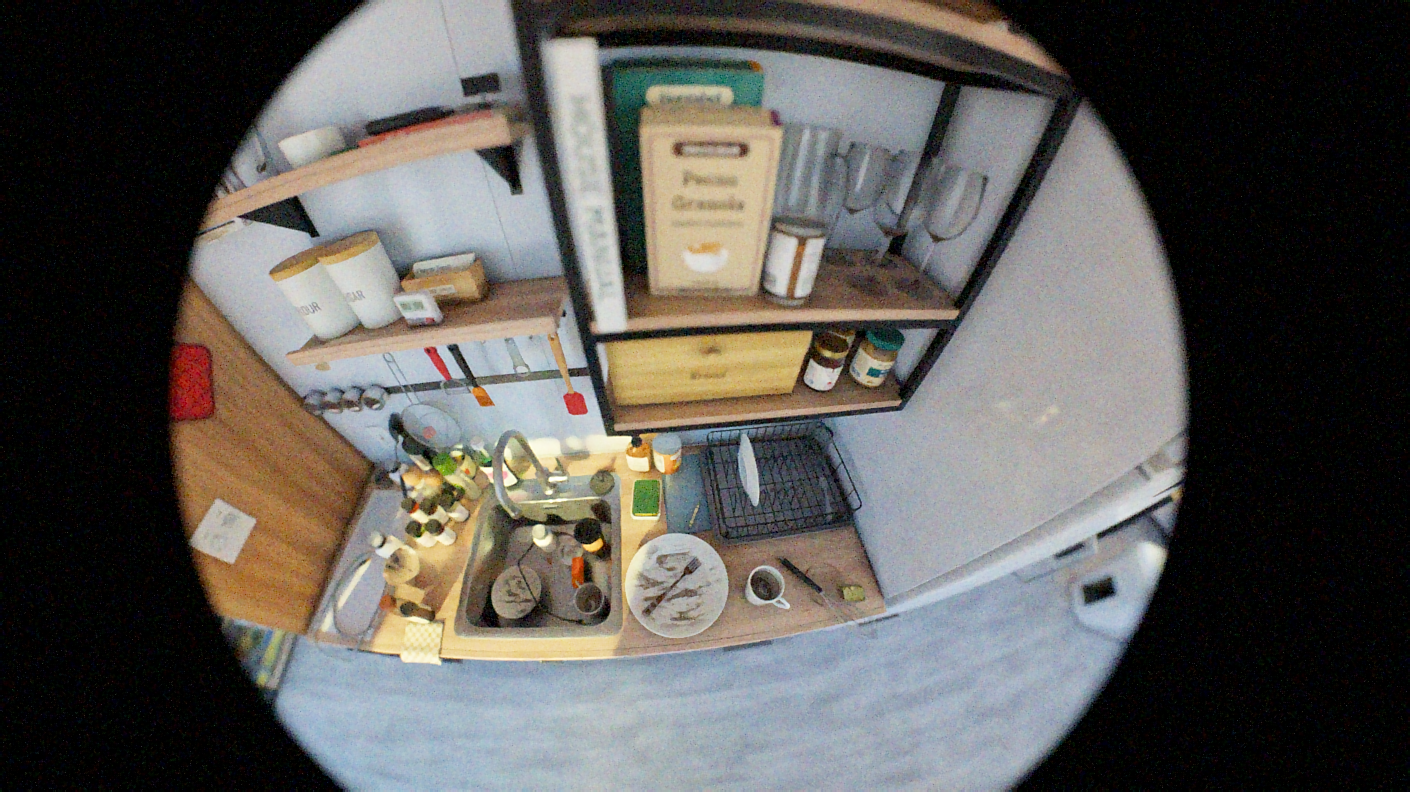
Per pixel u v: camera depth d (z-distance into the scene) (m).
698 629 0.706
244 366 0.580
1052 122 0.267
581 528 0.913
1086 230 0.282
